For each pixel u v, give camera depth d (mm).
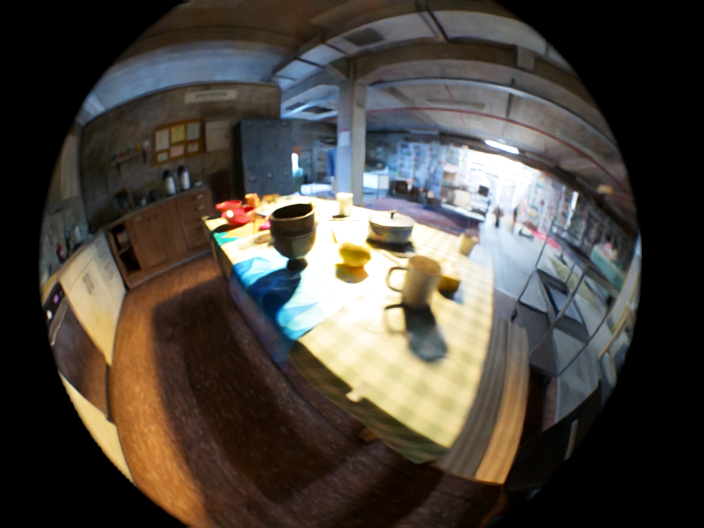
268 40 1080
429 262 362
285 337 303
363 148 3194
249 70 2000
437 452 131
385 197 5556
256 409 684
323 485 374
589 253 2430
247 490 274
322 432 621
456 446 256
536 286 1512
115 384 361
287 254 416
